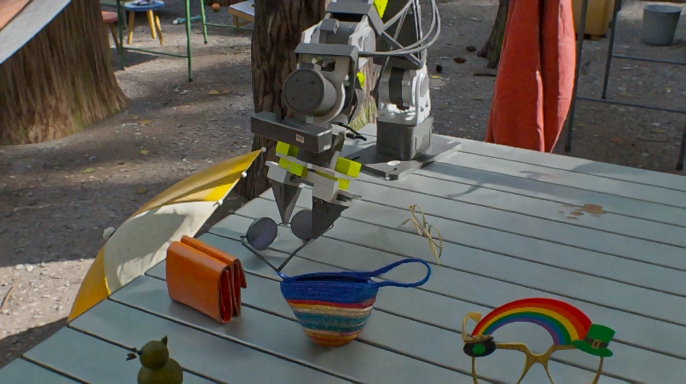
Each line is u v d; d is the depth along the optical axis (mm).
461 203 1257
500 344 805
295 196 1140
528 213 1221
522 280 1034
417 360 876
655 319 953
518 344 805
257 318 956
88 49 3718
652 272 1051
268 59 2515
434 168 1393
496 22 4789
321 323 877
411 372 856
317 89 993
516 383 824
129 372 859
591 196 1278
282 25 2439
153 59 4947
